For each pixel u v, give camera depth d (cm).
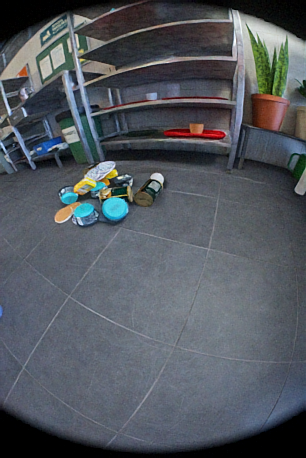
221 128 86.8
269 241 38.5
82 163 118.2
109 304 30.3
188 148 112.3
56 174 108.8
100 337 24.1
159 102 56.4
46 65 56.8
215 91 64.4
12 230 55.9
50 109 93.7
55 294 32.1
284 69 22.0
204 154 104.6
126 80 60.3
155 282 34.0
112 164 67.6
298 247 34.7
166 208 55.0
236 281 31.4
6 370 11.5
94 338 23.9
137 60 56.3
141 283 34.1
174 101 53.6
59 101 96.2
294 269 29.8
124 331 25.3
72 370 17.1
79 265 39.2
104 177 69.7
